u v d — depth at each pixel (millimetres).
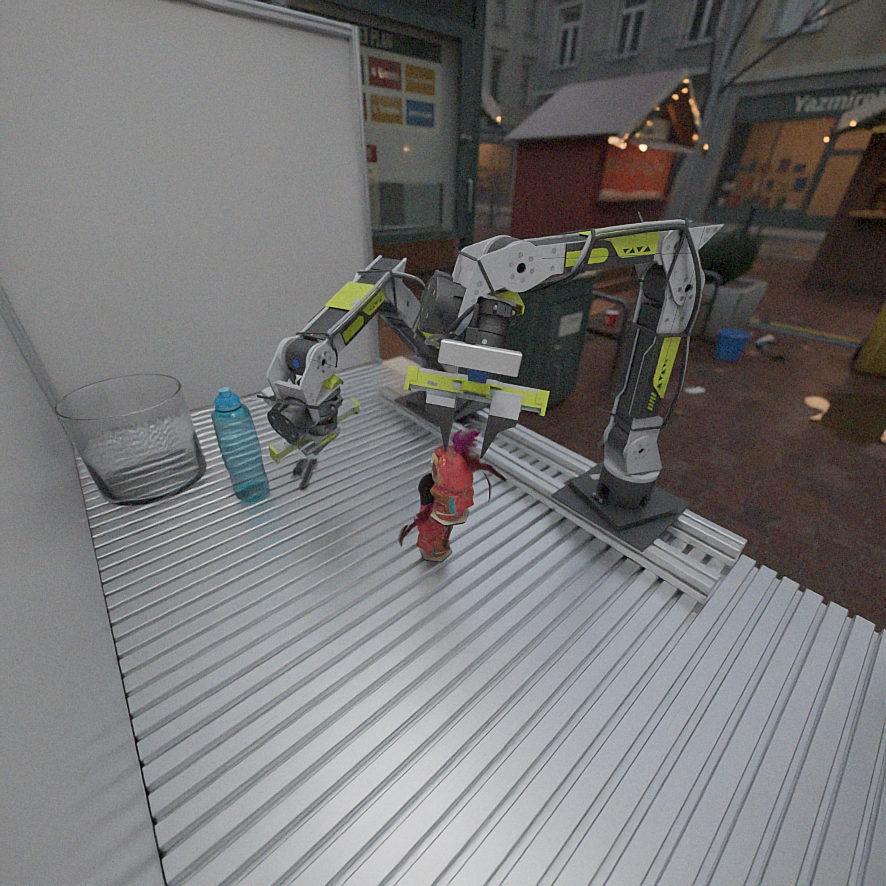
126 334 996
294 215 1128
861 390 3096
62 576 487
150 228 944
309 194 1131
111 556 716
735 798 460
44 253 852
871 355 3290
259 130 1000
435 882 393
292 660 569
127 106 843
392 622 634
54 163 811
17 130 765
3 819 215
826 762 480
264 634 602
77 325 932
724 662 591
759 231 3638
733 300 3657
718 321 3807
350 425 1111
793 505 1964
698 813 439
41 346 908
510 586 680
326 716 511
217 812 441
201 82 899
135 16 800
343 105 1095
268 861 402
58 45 755
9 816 221
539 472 878
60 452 813
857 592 1548
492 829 425
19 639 317
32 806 243
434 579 688
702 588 647
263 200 1066
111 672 512
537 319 2372
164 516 802
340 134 1119
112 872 302
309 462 951
